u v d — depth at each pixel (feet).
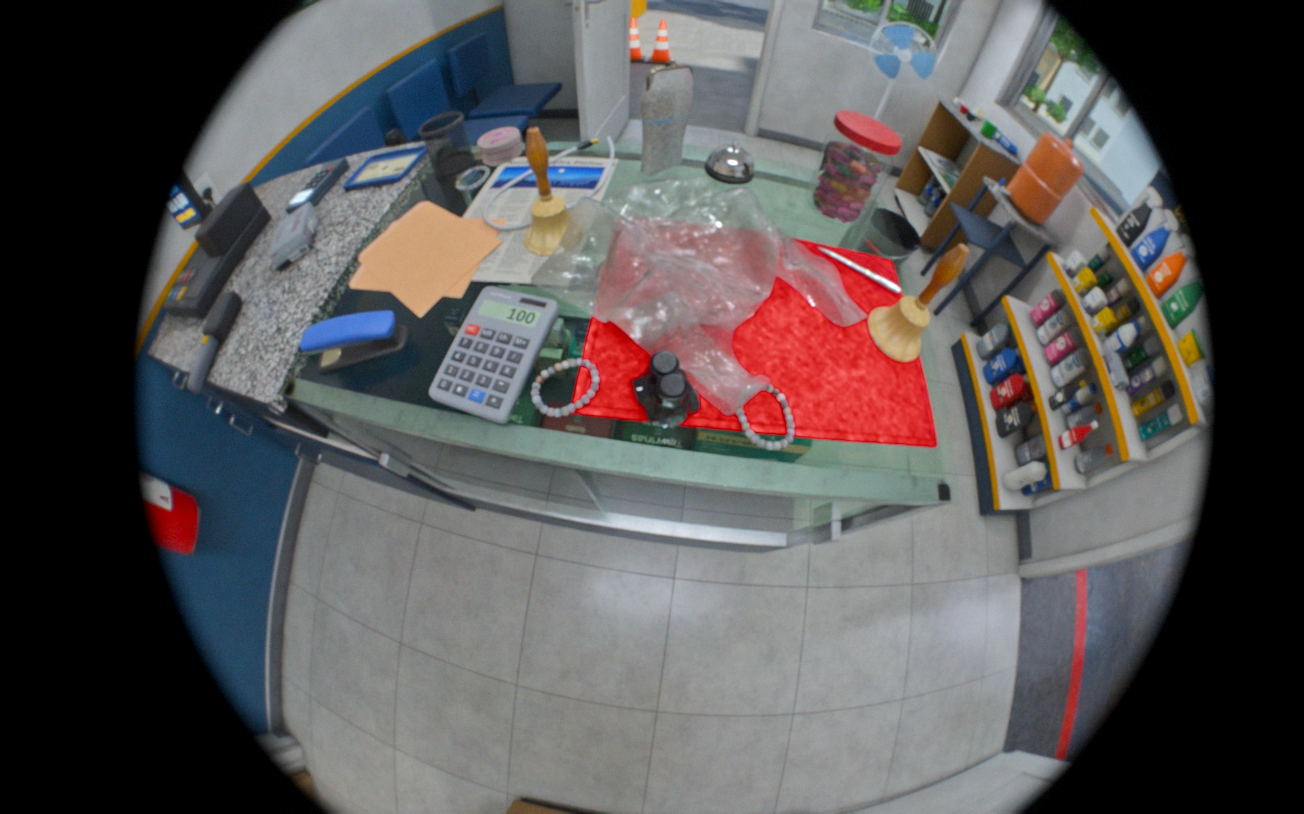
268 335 1.232
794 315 1.432
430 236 1.513
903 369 1.370
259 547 2.562
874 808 2.326
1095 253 2.764
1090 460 2.707
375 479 3.086
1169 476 1.610
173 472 1.398
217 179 1.433
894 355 1.374
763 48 5.819
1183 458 1.434
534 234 1.452
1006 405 4.435
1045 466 3.241
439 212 1.594
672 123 1.560
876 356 1.384
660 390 1.042
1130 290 2.178
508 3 4.839
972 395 4.742
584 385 1.235
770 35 5.415
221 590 1.791
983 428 4.364
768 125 7.445
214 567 1.773
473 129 4.764
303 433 2.046
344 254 1.476
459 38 4.262
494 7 4.641
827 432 1.226
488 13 4.589
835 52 5.454
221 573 1.859
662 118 1.504
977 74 4.491
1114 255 2.464
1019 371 4.213
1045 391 3.395
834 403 1.276
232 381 1.099
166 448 1.326
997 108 4.255
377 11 2.325
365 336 1.109
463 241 1.498
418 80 3.614
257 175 1.952
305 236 1.421
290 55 1.539
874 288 1.552
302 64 1.783
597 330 1.331
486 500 2.720
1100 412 2.680
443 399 1.143
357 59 2.548
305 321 1.282
